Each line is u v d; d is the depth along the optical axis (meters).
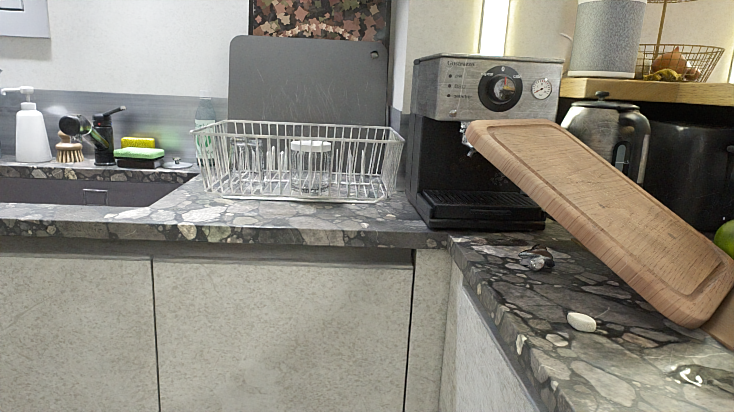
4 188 1.262
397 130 1.170
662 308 0.518
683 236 0.670
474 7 1.082
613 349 0.486
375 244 0.847
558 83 0.821
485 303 0.626
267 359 0.906
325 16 1.311
